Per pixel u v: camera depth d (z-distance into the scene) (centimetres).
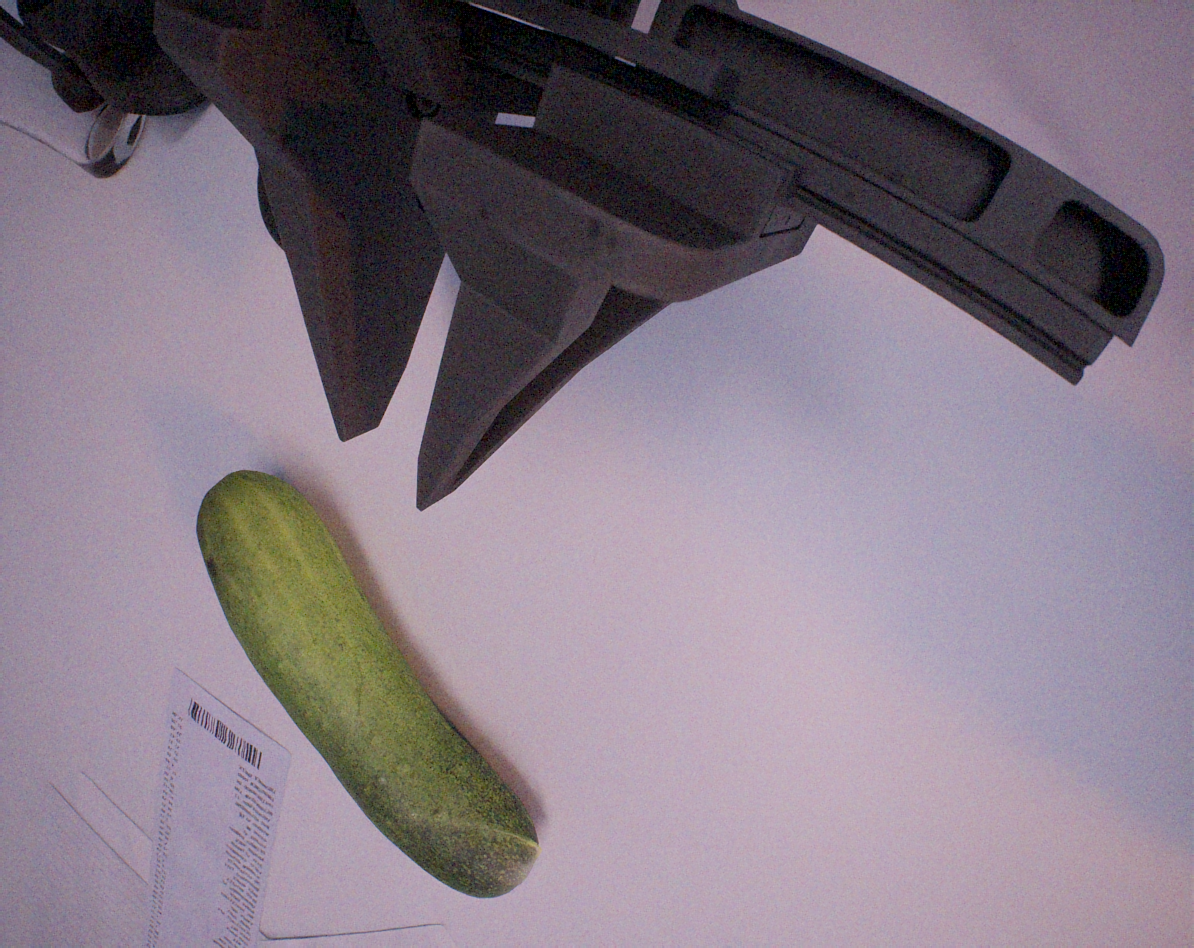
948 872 14.8
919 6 17.3
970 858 14.7
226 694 22.5
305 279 9.8
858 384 17.0
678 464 18.3
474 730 19.3
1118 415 14.8
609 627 18.4
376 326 11.2
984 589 15.5
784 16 18.5
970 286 5.5
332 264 9.6
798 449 17.4
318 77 7.7
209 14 6.7
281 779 21.4
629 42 5.2
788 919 16.0
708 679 17.5
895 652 16.1
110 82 23.4
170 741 23.3
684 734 17.5
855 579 16.6
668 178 5.8
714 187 5.6
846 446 17.0
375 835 20.1
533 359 7.4
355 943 19.9
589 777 18.2
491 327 7.5
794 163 5.8
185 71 7.4
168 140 26.8
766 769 16.7
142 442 25.1
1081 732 14.2
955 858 14.8
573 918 17.8
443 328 20.9
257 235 24.0
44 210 30.3
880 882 15.4
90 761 25.2
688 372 18.5
